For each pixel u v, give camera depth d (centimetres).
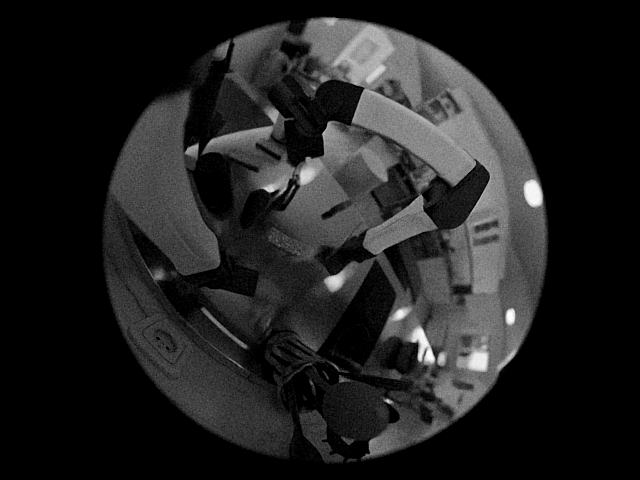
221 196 24.5
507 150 52.2
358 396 7.7
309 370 16.0
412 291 173.7
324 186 52.6
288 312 33.7
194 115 12.7
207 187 19.7
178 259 9.3
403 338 65.7
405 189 189.7
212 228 27.0
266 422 7.9
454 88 75.5
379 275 60.0
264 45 34.9
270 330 29.5
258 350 26.0
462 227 194.9
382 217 246.4
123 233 7.8
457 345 196.4
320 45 52.7
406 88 188.6
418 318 276.7
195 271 12.8
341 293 45.6
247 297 28.7
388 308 59.7
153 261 13.3
